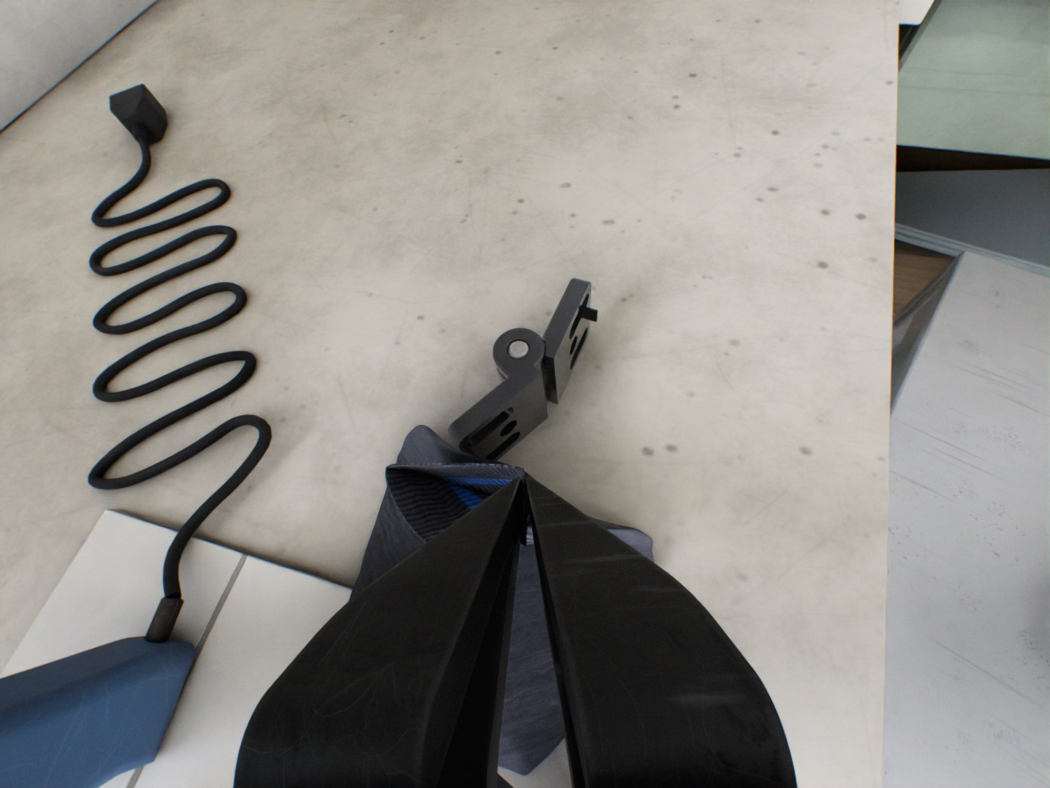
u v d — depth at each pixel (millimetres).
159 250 270
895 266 763
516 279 233
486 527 89
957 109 439
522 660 153
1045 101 413
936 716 281
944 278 429
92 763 129
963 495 333
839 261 214
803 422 182
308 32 375
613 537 79
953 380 371
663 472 180
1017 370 369
